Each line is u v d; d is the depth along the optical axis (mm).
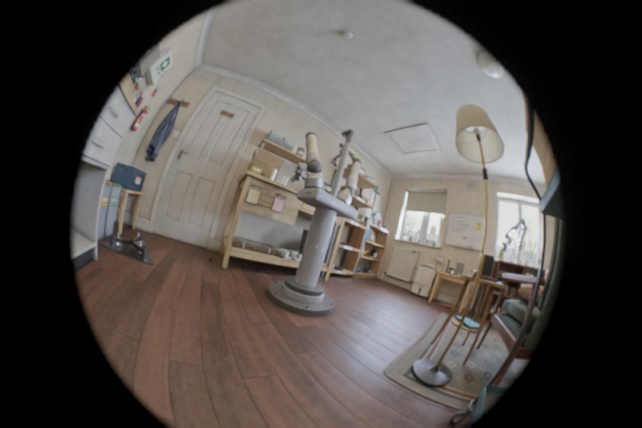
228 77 1308
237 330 589
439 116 1313
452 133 1449
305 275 1160
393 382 423
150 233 1159
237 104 1534
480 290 1431
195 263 1113
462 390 225
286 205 1587
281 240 2233
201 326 492
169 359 230
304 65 1216
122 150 551
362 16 373
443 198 2601
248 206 1373
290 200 1604
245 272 1424
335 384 414
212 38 510
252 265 1734
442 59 507
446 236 2344
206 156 1491
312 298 1090
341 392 371
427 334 904
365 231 2773
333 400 327
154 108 747
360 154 2907
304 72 1339
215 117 1424
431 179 2778
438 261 2350
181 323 433
